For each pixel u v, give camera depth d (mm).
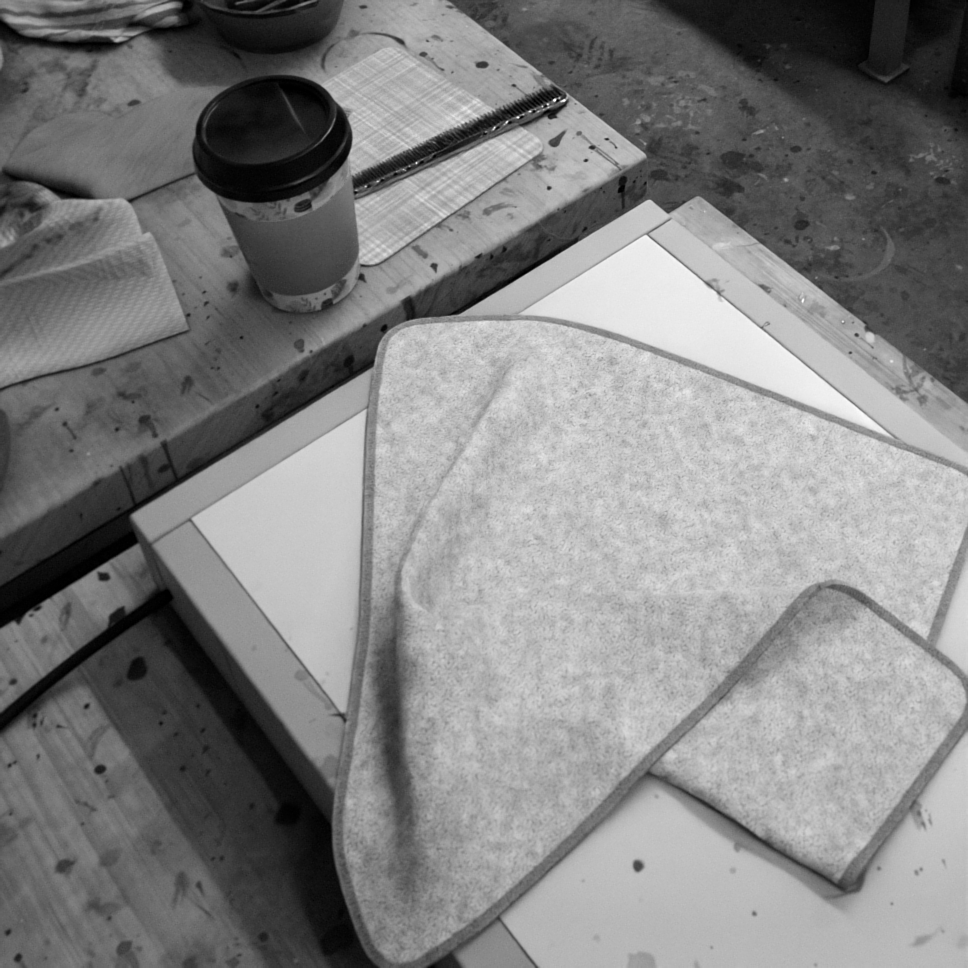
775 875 625
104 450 848
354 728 665
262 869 680
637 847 632
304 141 850
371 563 727
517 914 611
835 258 2147
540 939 604
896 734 667
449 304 975
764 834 631
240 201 843
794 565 733
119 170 1012
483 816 629
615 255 888
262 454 775
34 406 870
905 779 653
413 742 633
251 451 776
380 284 948
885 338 2038
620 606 703
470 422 791
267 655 692
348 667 689
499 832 628
